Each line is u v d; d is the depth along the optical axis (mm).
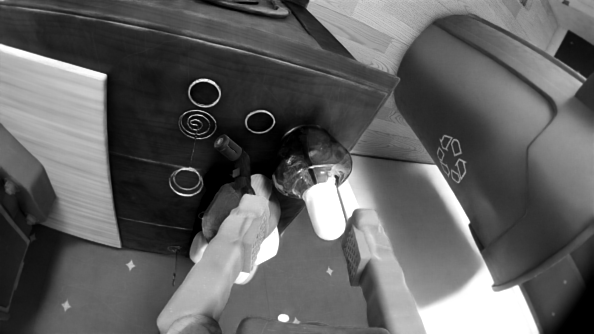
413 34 753
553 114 302
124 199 309
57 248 374
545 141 294
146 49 184
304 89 229
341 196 834
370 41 756
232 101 227
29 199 208
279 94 229
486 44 507
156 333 335
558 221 218
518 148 357
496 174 400
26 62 154
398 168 1130
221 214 174
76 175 251
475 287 615
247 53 199
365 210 127
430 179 1150
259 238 120
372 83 237
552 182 256
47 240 373
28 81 165
